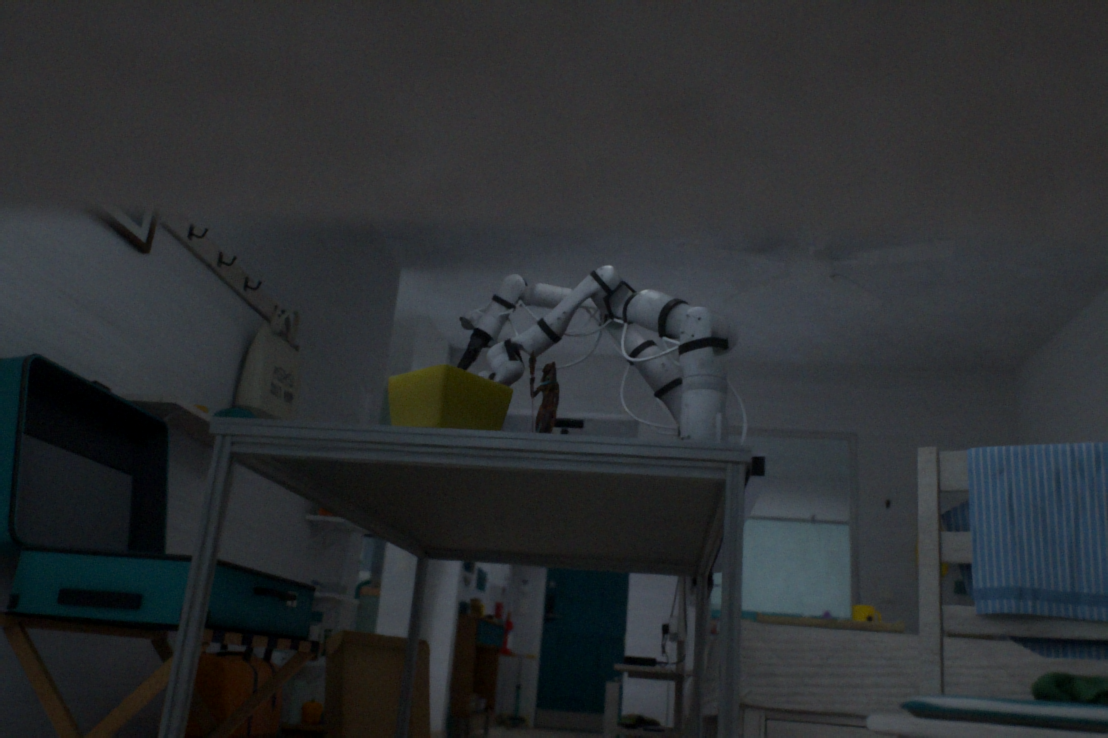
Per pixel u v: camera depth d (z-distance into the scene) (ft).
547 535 8.505
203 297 9.953
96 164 0.932
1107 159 0.791
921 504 5.400
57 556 6.257
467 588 23.389
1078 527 4.978
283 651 11.926
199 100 0.810
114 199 1.003
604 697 28.896
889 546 18.598
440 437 5.395
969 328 17.376
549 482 6.177
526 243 15.373
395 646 12.117
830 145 0.803
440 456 5.419
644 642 18.490
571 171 0.877
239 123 0.840
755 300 16.894
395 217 0.994
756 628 10.451
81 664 8.171
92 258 8.064
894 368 19.664
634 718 12.981
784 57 0.697
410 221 1.001
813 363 19.844
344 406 14.276
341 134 0.845
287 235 11.967
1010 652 10.104
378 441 5.424
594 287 7.620
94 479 7.864
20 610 6.173
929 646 5.061
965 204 0.880
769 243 14.715
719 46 0.690
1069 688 3.913
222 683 8.361
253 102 0.806
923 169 0.828
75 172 0.952
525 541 9.000
